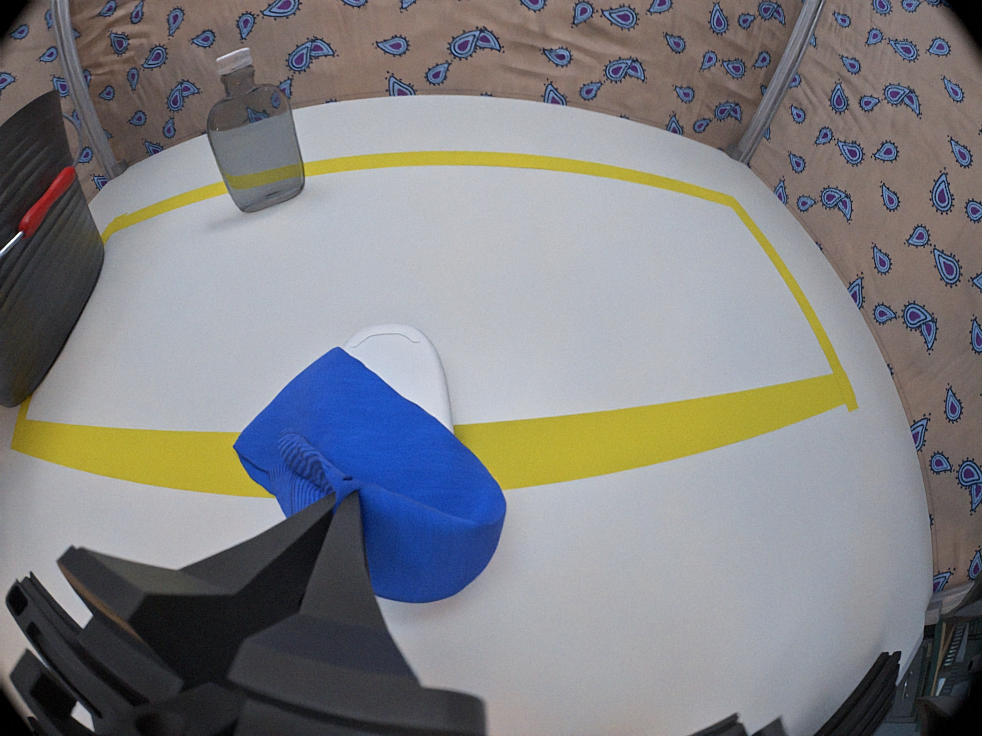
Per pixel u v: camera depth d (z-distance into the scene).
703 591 0.138
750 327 0.246
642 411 0.192
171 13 0.146
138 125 0.283
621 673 0.116
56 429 0.117
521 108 0.433
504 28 0.344
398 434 0.135
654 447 0.181
